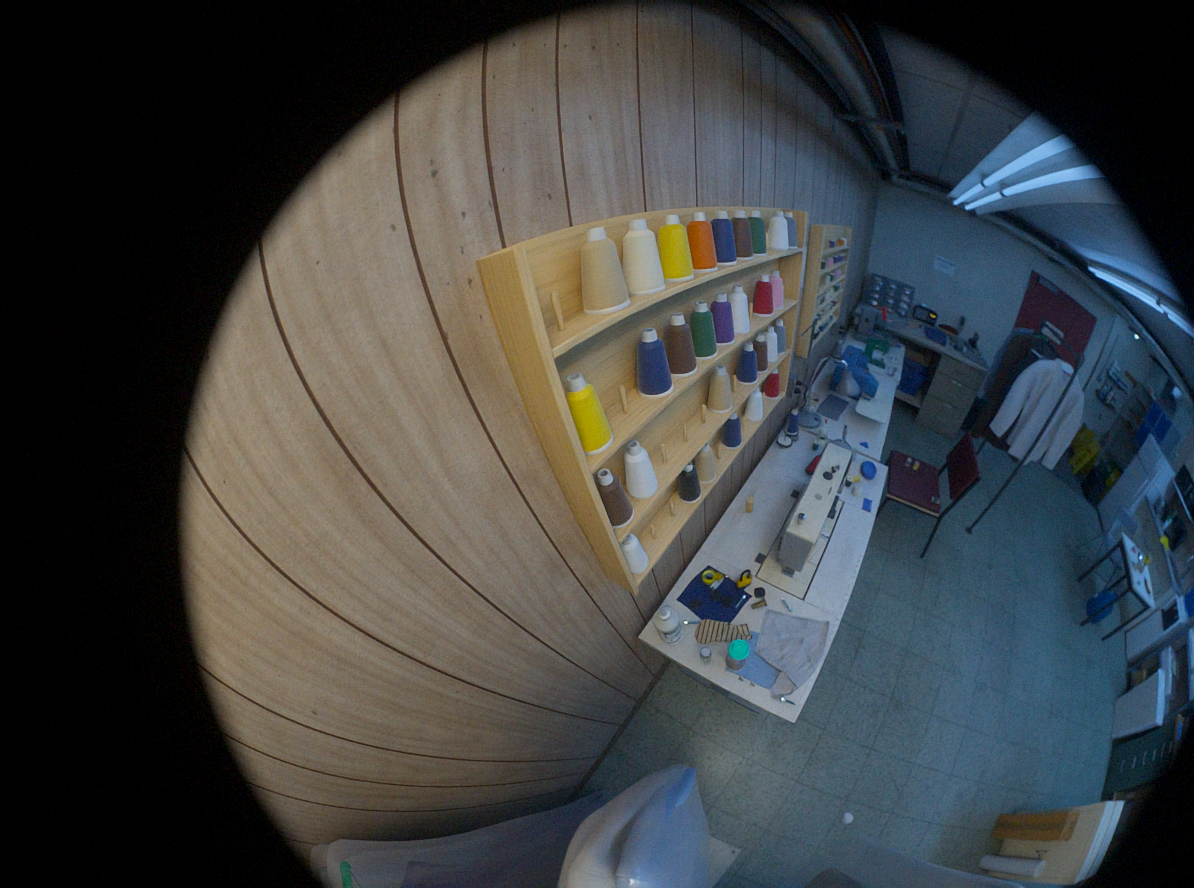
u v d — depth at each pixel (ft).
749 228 1.634
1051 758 3.148
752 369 2.765
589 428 1.401
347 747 0.653
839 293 4.922
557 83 0.323
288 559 0.451
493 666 1.661
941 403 8.322
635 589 2.411
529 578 1.743
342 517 0.660
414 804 1.059
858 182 3.822
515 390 1.192
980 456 8.667
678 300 1.770
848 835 3.493
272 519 0.371
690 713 5.004
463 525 1.213
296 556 0.485
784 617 3.441
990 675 4.802
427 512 1.019
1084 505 7.433
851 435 5.165
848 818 3.610
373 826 0.648
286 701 0.363
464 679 1.449
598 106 0.543
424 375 0.794
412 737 1.097
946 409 8.341
